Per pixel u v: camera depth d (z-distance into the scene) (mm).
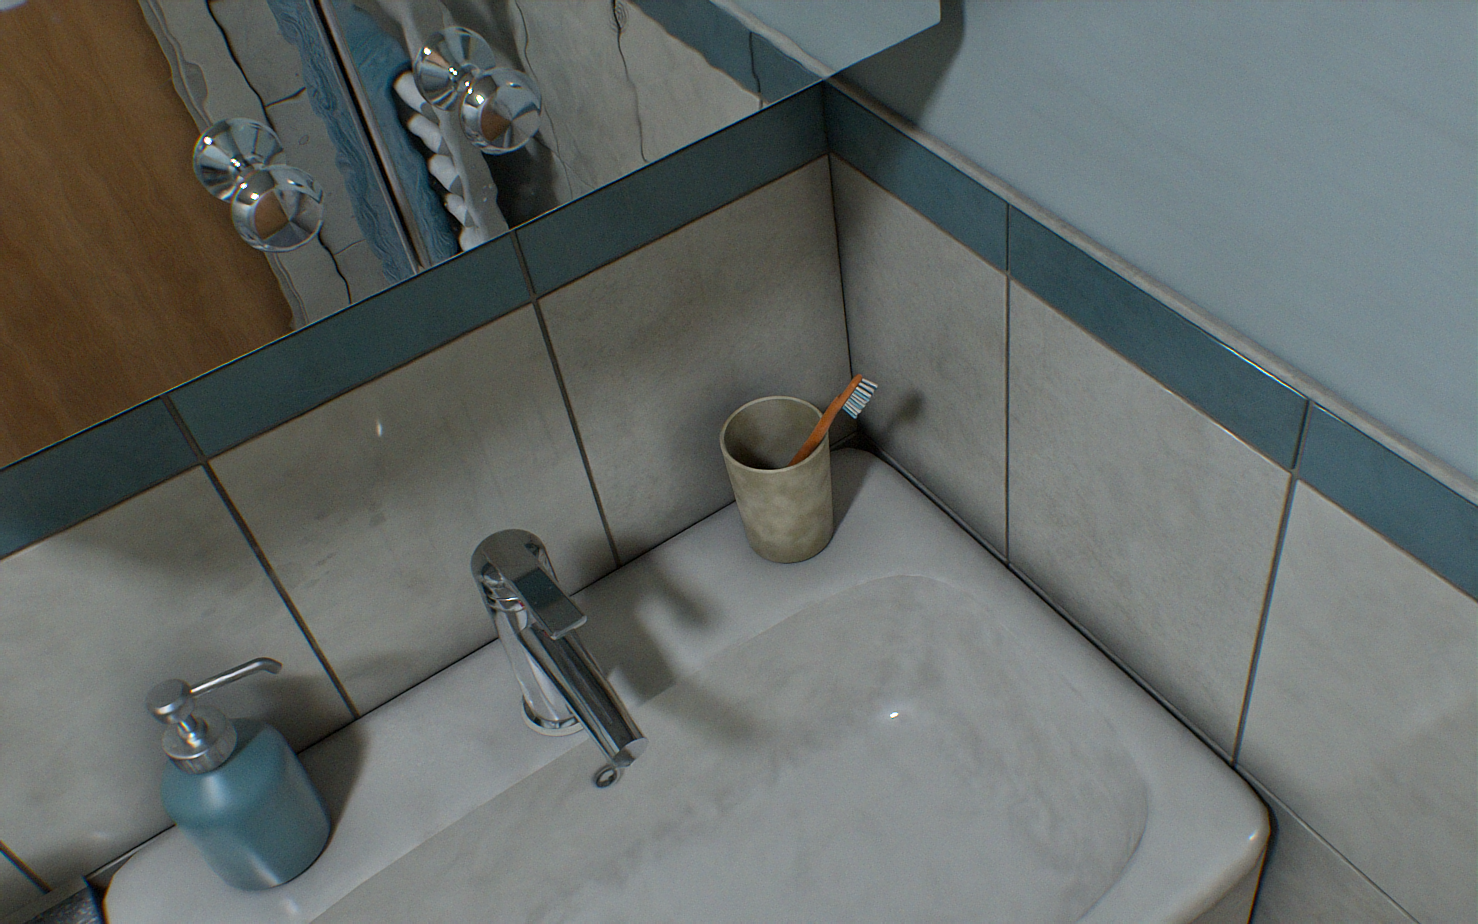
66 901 891
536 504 932
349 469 831
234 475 789
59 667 798
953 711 1021
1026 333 810
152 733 863
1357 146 554
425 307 796
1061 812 953
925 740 1031
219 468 781
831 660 1014
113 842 896
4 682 784
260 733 838
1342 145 559
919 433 996
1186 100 619
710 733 988
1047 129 710
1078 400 799
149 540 783
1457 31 494
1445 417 585
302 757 934
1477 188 518
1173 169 647
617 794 966
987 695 988
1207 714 855
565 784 931
